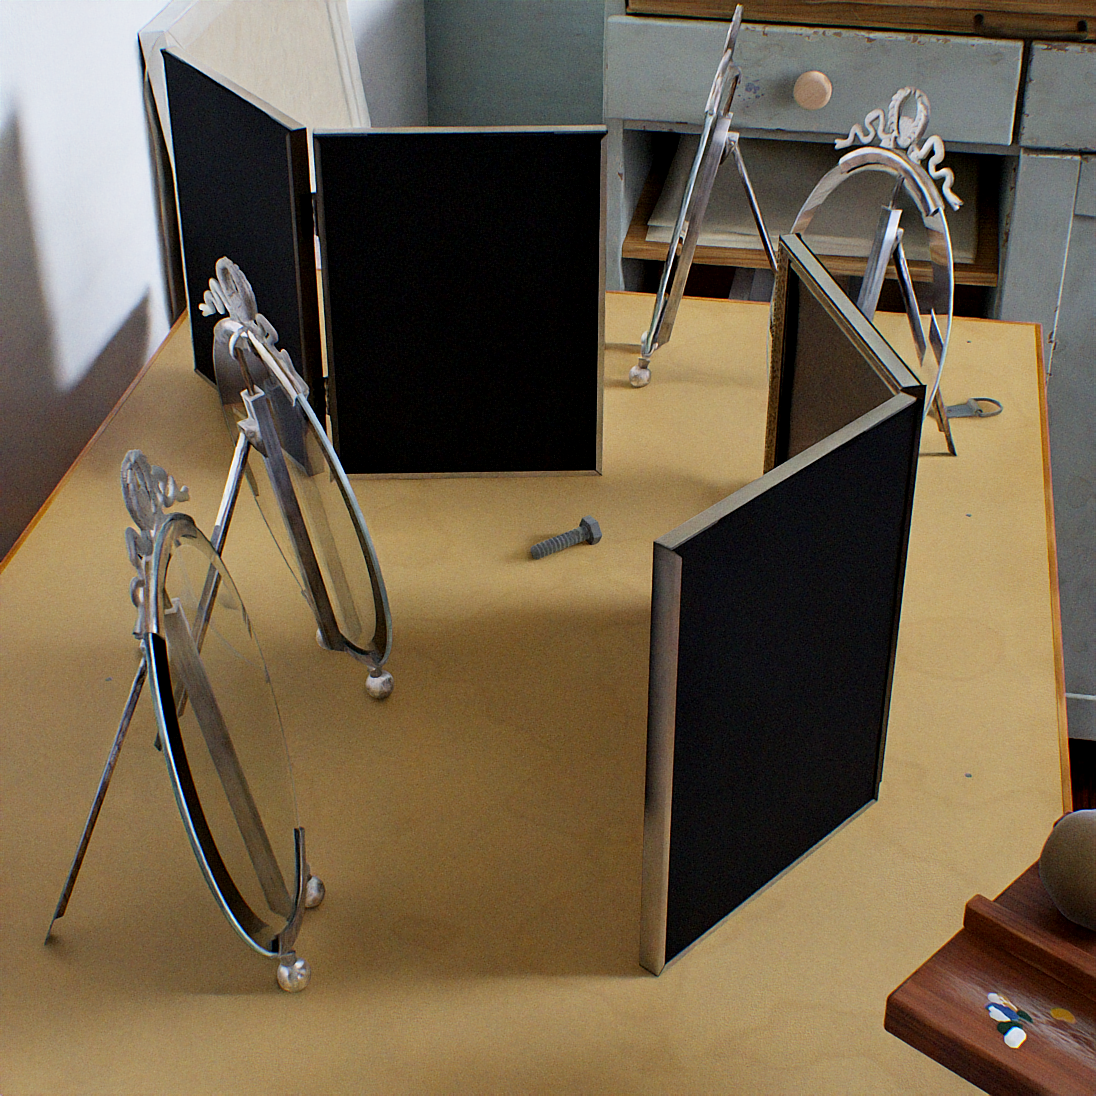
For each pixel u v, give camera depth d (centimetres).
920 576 101.1
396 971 78.1
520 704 92.3
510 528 104.8
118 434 113.0
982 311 197.4
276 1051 74.7
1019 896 70.2
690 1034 75.4
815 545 74.3
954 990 66.5
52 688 93.3
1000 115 164.8
